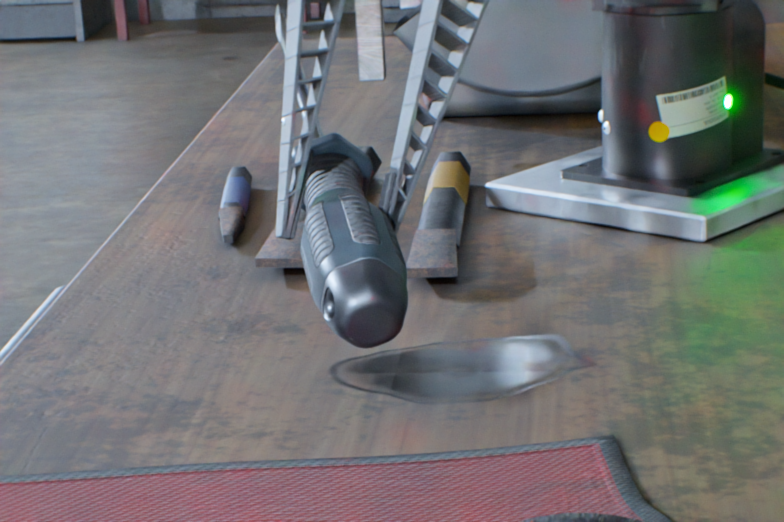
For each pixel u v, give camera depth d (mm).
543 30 1067
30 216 4728
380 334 603
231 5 7696
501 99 1175
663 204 909
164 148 5397
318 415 700
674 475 627
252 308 831
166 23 7645
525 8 1064
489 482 627
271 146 1143
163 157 5285
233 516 612
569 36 1066
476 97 1176
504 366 740
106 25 7670
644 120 934
